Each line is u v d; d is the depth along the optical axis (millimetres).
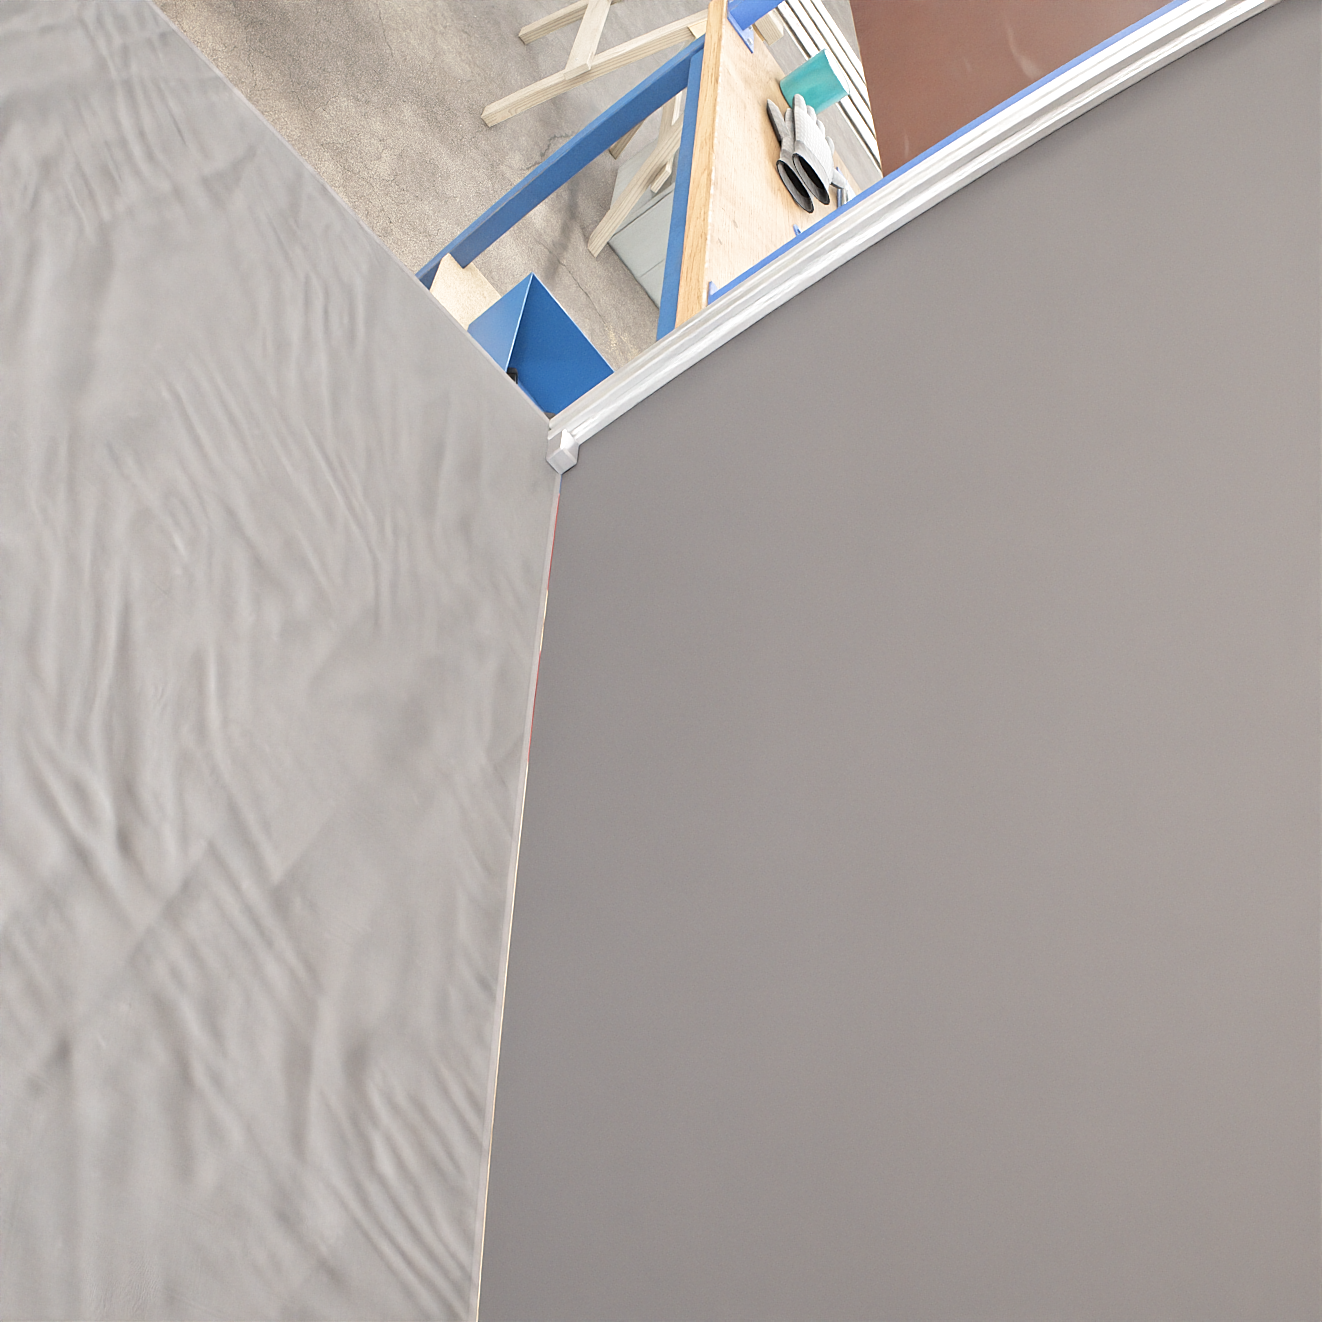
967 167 710
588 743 692
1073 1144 388
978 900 468
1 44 515
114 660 489
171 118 626
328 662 608
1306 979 356
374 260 762
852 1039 475
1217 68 606
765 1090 491
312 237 711
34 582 461
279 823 543
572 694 726
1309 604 422
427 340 784
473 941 629
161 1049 442
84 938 429
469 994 611
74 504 493
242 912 506
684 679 662
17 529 460
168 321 580
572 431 872
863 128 2854
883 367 680
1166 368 532
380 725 626
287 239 689
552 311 2033
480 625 731
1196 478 490
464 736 682
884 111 1258
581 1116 552
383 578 668
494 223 2042
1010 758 491
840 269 762
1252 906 384
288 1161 475
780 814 565
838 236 748
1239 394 493
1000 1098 417
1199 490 486
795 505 672
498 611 751
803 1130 468
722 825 587
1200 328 528
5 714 429
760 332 788
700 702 644
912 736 534
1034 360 597
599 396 849
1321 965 354
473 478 777
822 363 723
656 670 683
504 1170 566
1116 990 407
